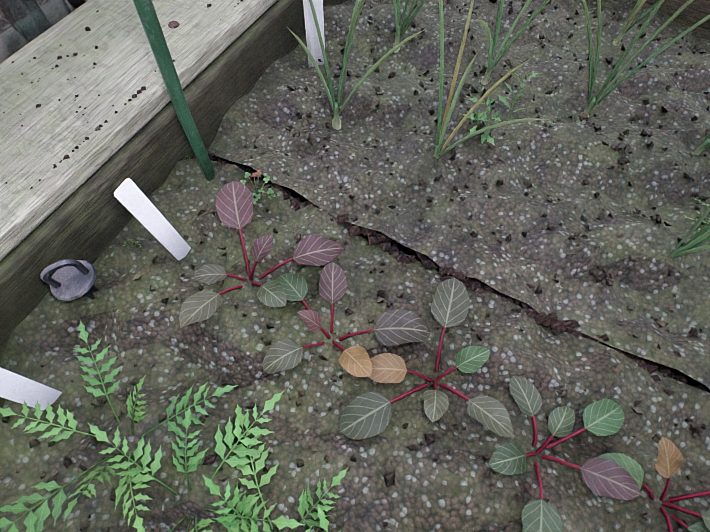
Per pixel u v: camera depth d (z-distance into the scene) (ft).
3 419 1.045
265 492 1.006
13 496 1.005
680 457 0.982
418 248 1.316
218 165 1.467
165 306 1.191
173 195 1.400
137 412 0.997
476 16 1.831
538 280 1.306
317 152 1.475
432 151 1.541
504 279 1.275
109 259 1.300
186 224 1.362
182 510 0.997
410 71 1.672
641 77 1.647
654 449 1.095
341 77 1.402
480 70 1.715
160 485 1.026
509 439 1.098
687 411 1.128
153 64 1.317
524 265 1.306
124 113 1.225
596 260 1.313
